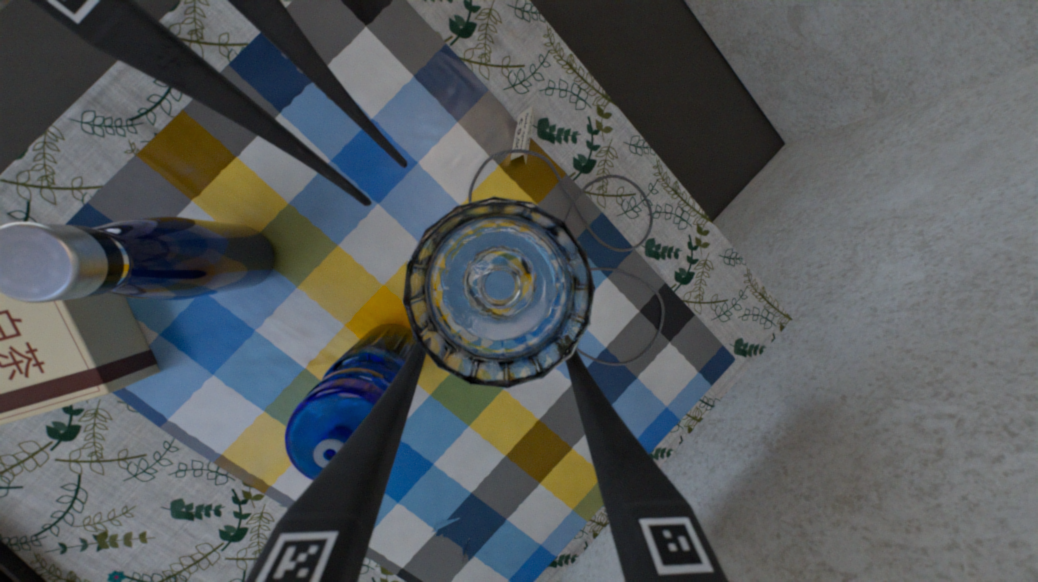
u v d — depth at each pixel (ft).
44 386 1.047
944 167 2.377
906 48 2.848
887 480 1.484
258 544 1.412
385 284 1.377
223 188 1.241
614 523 0.344
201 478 1.345
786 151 4.128
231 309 1.291
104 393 1.079
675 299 1.611
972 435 1.395
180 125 1.197
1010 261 1.717
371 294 1.372
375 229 1.347
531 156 1.419
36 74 2.979
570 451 1.608
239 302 1.293
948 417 1.484
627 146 1.488
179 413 1.302
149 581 1.356
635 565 0.293
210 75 0.460
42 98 3.005
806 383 2.024
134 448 1.292
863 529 1.432
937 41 2.692
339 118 1.280
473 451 1.525
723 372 1.705
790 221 3.163
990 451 1.331
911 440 1.518
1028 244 1.713
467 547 1.561
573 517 1.652
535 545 1.634
